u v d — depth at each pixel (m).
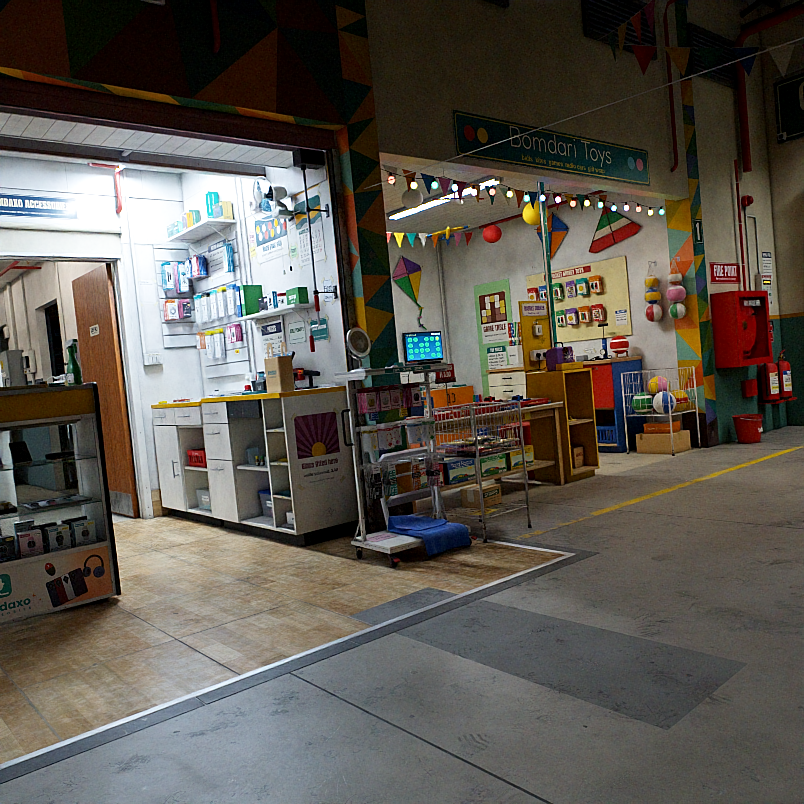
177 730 2.124
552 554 3.630
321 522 4.389
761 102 7.646
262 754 1.939
